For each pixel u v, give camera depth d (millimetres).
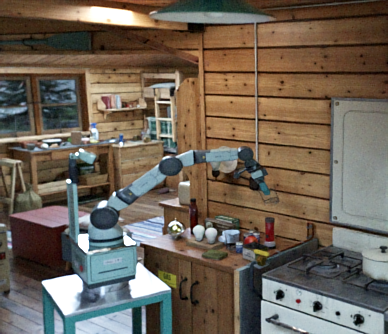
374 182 2557
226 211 3184
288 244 2877
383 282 2242
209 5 1332
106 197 7014
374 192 2565
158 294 2508
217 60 3053
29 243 4702
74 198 2477
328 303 2135
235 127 3047
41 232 4570
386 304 2047
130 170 7099
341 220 2698
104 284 2463
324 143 2711
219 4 1341
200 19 1590
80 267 2459
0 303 3963
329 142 2692
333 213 2720
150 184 2481
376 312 2013
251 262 2384
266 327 2332
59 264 4555
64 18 2458
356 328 2075
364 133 2550
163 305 2530
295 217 2906
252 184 2992
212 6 1328
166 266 2843
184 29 2966
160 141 7406
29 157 6104
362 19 2494
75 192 2475
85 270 2422
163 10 1354
